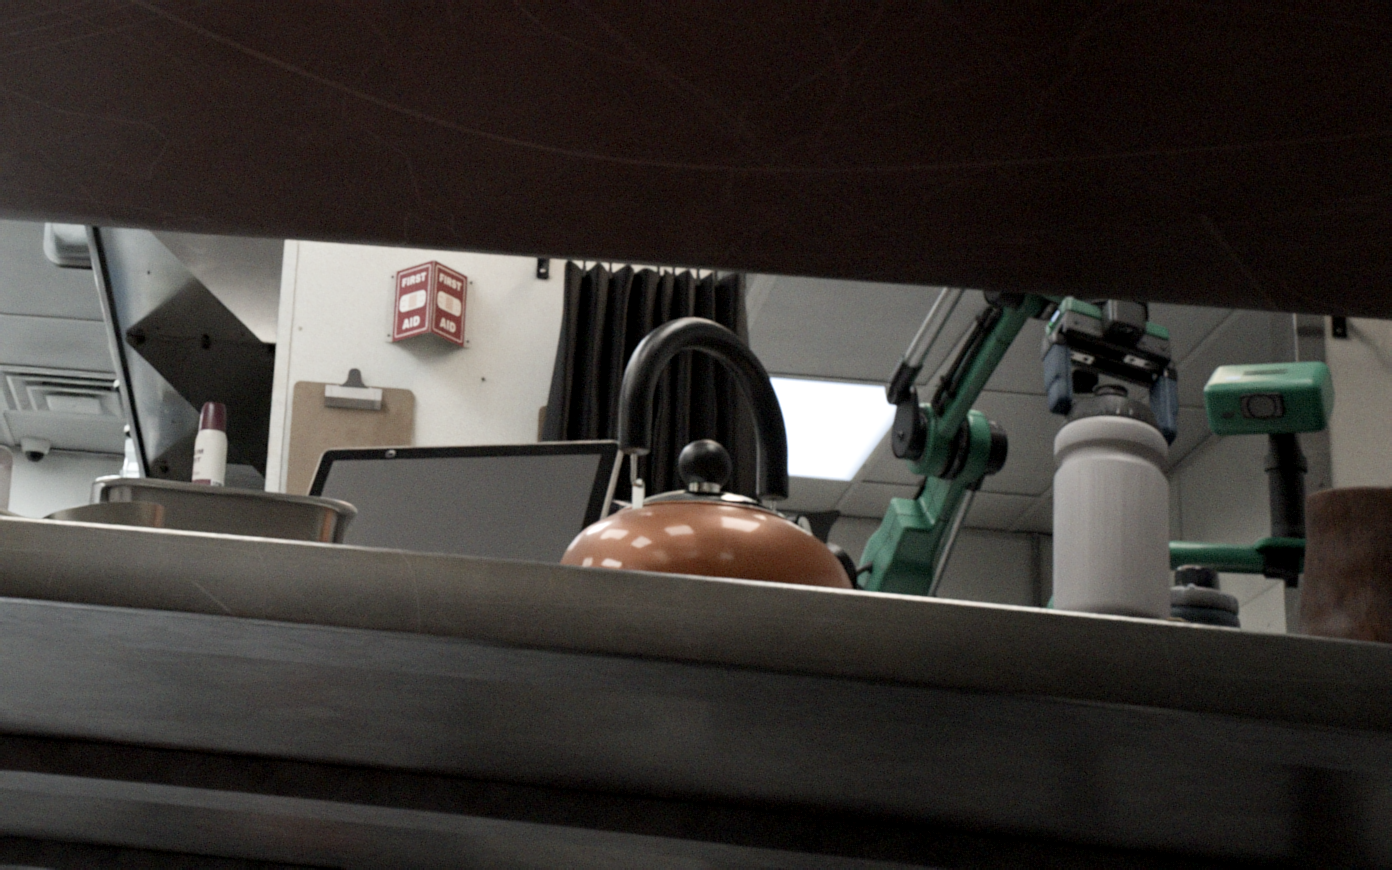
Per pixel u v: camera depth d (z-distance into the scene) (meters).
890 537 2.548
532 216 0.158
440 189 0.156
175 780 2.183
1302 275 0.155
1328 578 1.833
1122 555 2.037
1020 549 10.534
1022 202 0.149
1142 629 1.481
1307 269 0.154
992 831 2.113
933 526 2.522
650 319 5.256
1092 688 1.474
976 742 1.793
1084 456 2.090
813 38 0.132
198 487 1.854
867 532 10.591
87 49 0.142
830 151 0.145
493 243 0.163
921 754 1.854
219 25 0.137
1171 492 9.607
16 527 1.539
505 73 0.139
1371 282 0.155
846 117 0.141
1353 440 5.204
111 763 2.191
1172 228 0.151
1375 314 0.160
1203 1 0.125
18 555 1.534
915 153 0.144
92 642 1.652
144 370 6.878
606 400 5.242
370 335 5.392
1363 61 0.129
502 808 2.159
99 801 2.517
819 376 9.002
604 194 0.154
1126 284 0.159
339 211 0.161
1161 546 2.052
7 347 9.647
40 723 2.136
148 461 7.725
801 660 1.487
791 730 1.828
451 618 1.507
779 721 1.804
